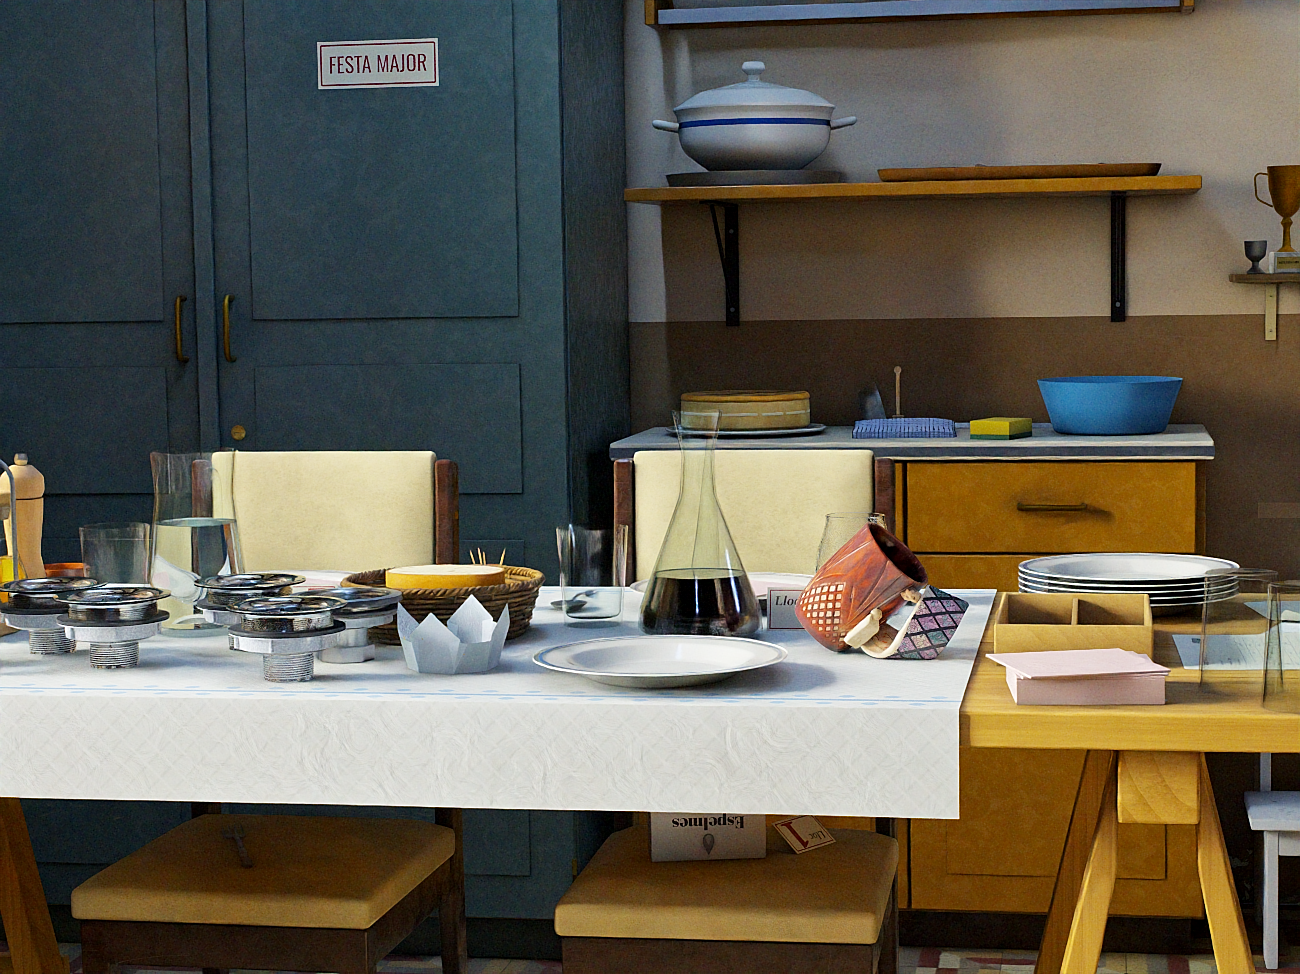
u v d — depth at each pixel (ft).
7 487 9.494
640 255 14.728
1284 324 14.107
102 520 13.594
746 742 7.148
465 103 13.018
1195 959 13.293
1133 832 13.161
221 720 7.427
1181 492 12.969
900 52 14.355
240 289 13.339
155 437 13.484
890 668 7.771
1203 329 14.189
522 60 12.958
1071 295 14.304
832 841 9.423
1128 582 8.732
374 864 9.275
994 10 13.732
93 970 9.187
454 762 7.305
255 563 10.226
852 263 14.510
